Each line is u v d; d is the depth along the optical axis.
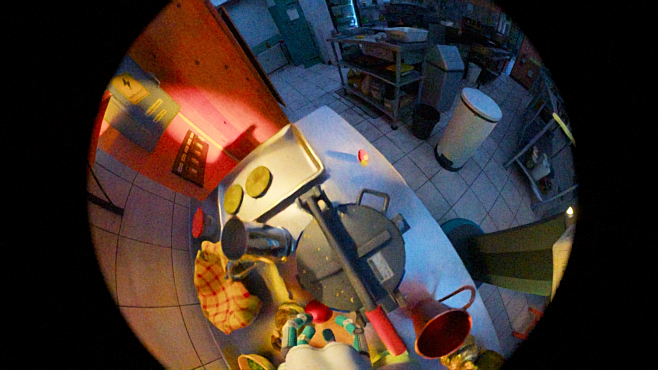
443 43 0.853
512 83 1.104
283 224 0.334
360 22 1.444
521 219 0.578
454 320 0.112
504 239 0.307
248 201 0.394
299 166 0.389
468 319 0.085
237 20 1.765
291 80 2.687
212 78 0.492
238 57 0.490
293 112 1.985
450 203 0.951
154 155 0.285
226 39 0.359
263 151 0.463
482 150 0.992
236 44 0.421
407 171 1.172
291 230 0.323
